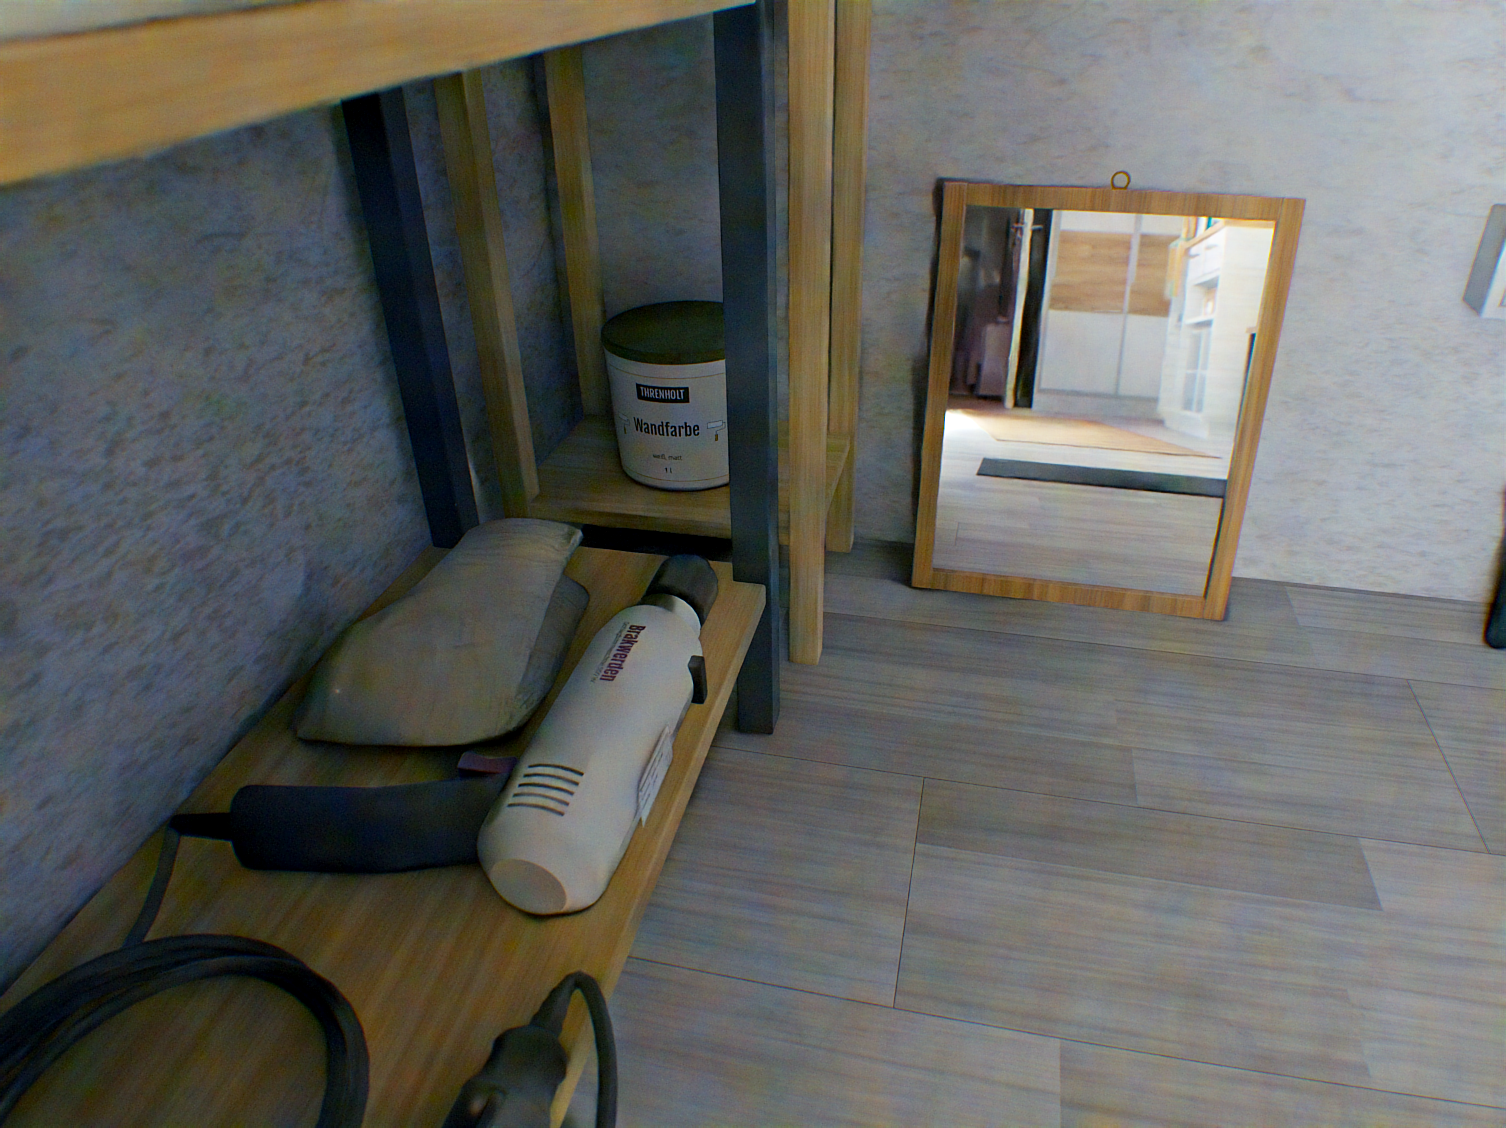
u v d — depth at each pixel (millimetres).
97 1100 385
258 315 560
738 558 692
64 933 455
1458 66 691
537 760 462
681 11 396
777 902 637
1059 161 793
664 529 812
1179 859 656
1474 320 777
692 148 856
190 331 512
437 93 663
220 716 564
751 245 575
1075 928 613
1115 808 697
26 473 426
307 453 617
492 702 537
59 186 425
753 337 605
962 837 679
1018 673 829
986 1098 522
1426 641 850
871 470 978
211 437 535
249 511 571
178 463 514
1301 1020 553
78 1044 406
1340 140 736
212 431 535
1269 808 692
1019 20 747
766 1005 574
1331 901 622
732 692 817
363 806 454
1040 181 804
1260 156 755
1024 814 695
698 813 704
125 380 474
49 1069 396
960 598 924
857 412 933
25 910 445
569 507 823
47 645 446
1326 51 708
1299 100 729
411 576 718
